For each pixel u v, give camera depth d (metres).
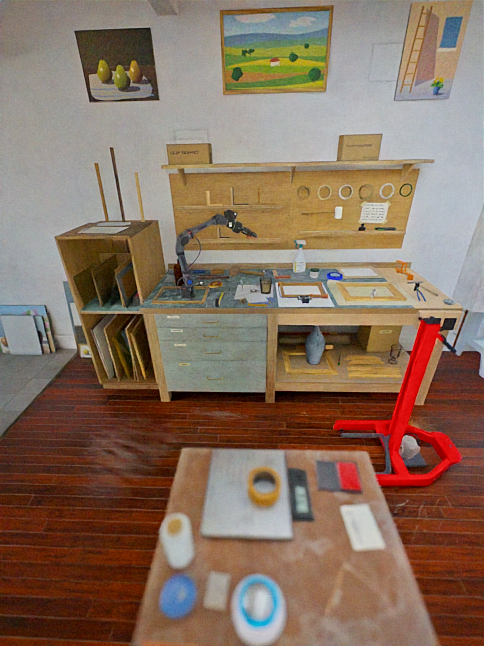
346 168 2.328
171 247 2.680
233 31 1.952
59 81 2.141
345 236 2.555
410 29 1.921
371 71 2.045
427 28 1.916
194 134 2.262
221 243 2.627
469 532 1.601
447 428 2.200
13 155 2.380
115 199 2.506
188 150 2.156
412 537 1.586
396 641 0.704
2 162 2.407
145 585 1.431
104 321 2.573
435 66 2.002
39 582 1.449
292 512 0.938
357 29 1.947
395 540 0.887
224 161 2.339
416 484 1.798
